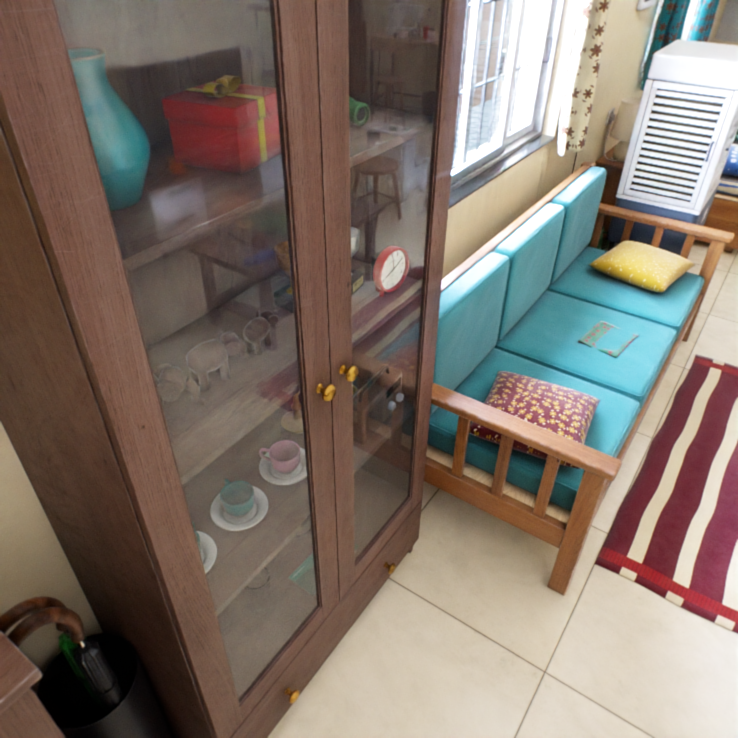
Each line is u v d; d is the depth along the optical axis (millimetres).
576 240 2838
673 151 2864
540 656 1806
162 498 887
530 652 1815
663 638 1853
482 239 2609
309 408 1145
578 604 1942
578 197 2629
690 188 2915
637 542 2127
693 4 4499
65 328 690
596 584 2000
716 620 1895
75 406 797
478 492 1969
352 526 1525
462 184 2388
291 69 799
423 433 1718
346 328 1155
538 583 2002
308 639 1546
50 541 1232
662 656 1808
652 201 3026
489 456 1950
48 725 901
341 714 1673
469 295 1954
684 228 2853
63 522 1144
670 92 2753
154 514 884
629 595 1969
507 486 1969
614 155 3673
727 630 1874
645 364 2311
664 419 2651
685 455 2468
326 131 903
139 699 1301
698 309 3008
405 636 1853
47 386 821
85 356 702
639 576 2018
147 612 1117
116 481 852
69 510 1076
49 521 1205
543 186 3039
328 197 964
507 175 2589
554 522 1855
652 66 2741
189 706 1311
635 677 1758
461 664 1785
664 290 2658
